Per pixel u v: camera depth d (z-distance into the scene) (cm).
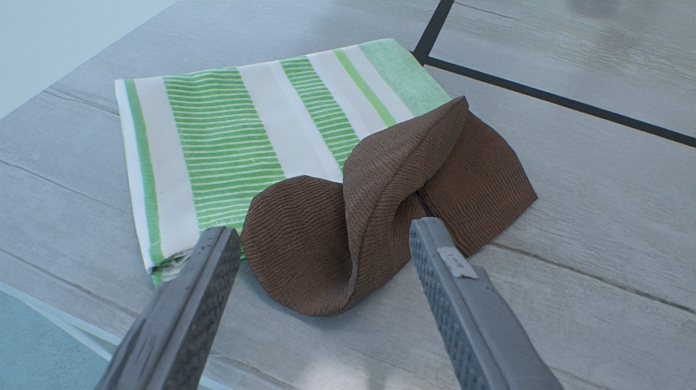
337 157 25.9
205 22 36.7
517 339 8.7
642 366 20.3
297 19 38.6
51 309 20.4
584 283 23.1
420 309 21.1
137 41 33.8
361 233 17.9
